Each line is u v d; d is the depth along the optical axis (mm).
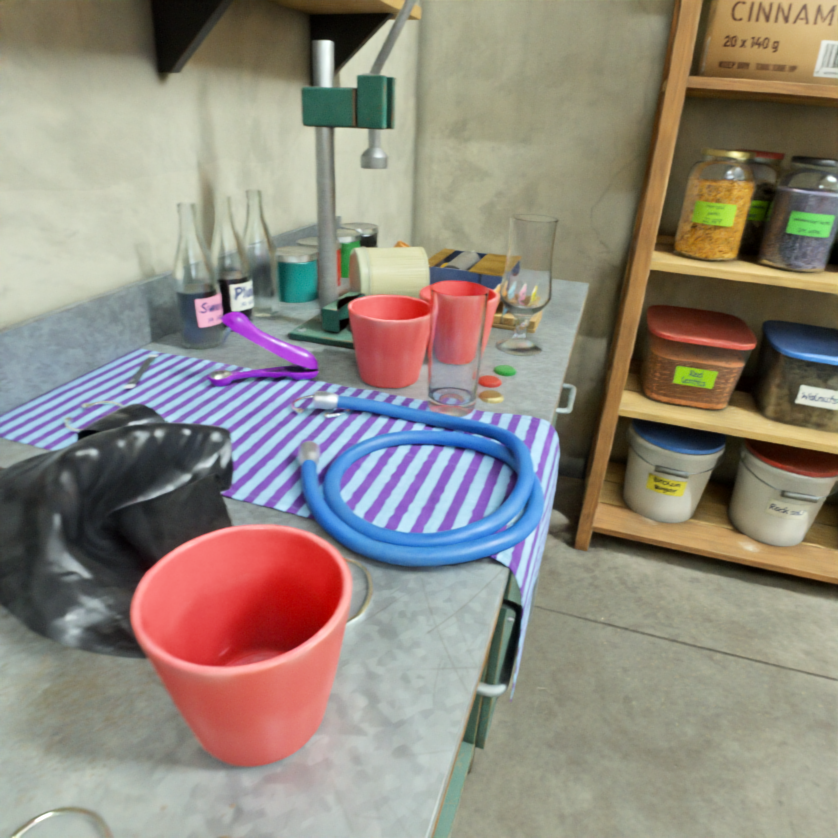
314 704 299
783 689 1338
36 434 606
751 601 1596
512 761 1173
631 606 1570
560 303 1112
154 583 302
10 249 633
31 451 579
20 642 372
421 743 325
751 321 1710
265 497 524
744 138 1519
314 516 492
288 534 340
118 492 475
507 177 1760
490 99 1681
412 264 997
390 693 354
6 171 610
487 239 1860
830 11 1096
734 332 1520
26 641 373
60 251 695
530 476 518
